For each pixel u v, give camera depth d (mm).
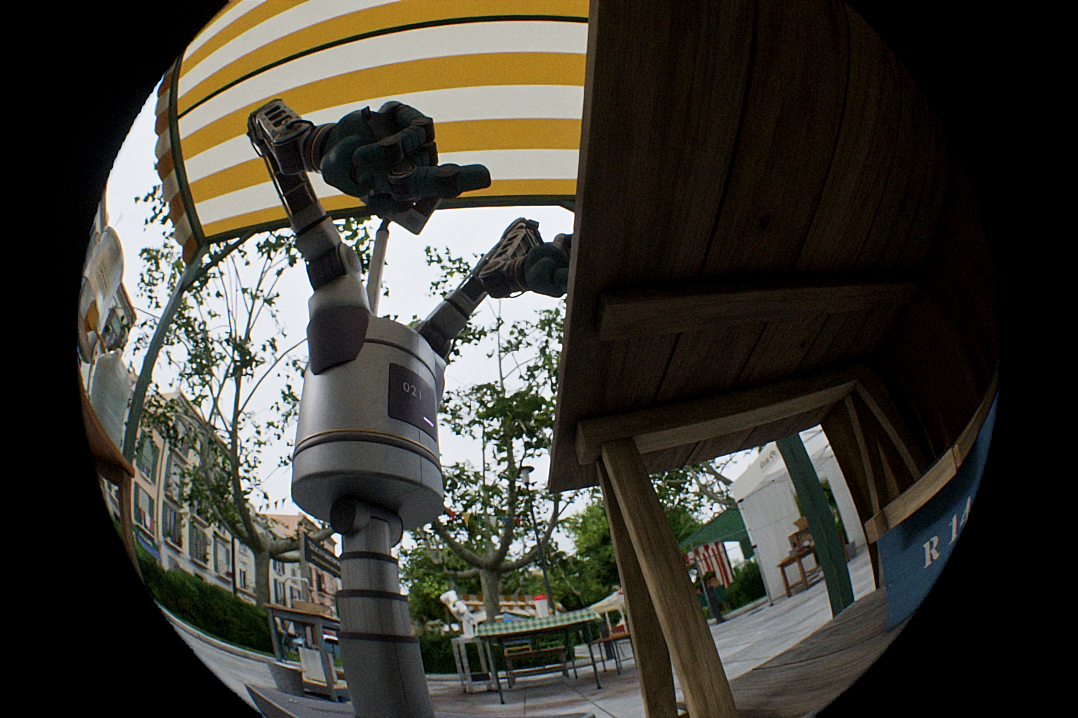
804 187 387
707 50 266
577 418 646
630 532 513
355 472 704
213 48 923
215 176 1546
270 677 1722
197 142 1353
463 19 1230
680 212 397
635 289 457
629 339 529
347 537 736
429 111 1558
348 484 730
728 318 496
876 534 251
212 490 6171
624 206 383
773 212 410
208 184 1568
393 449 774
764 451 4884
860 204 411
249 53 1091
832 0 172
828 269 498
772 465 4686
